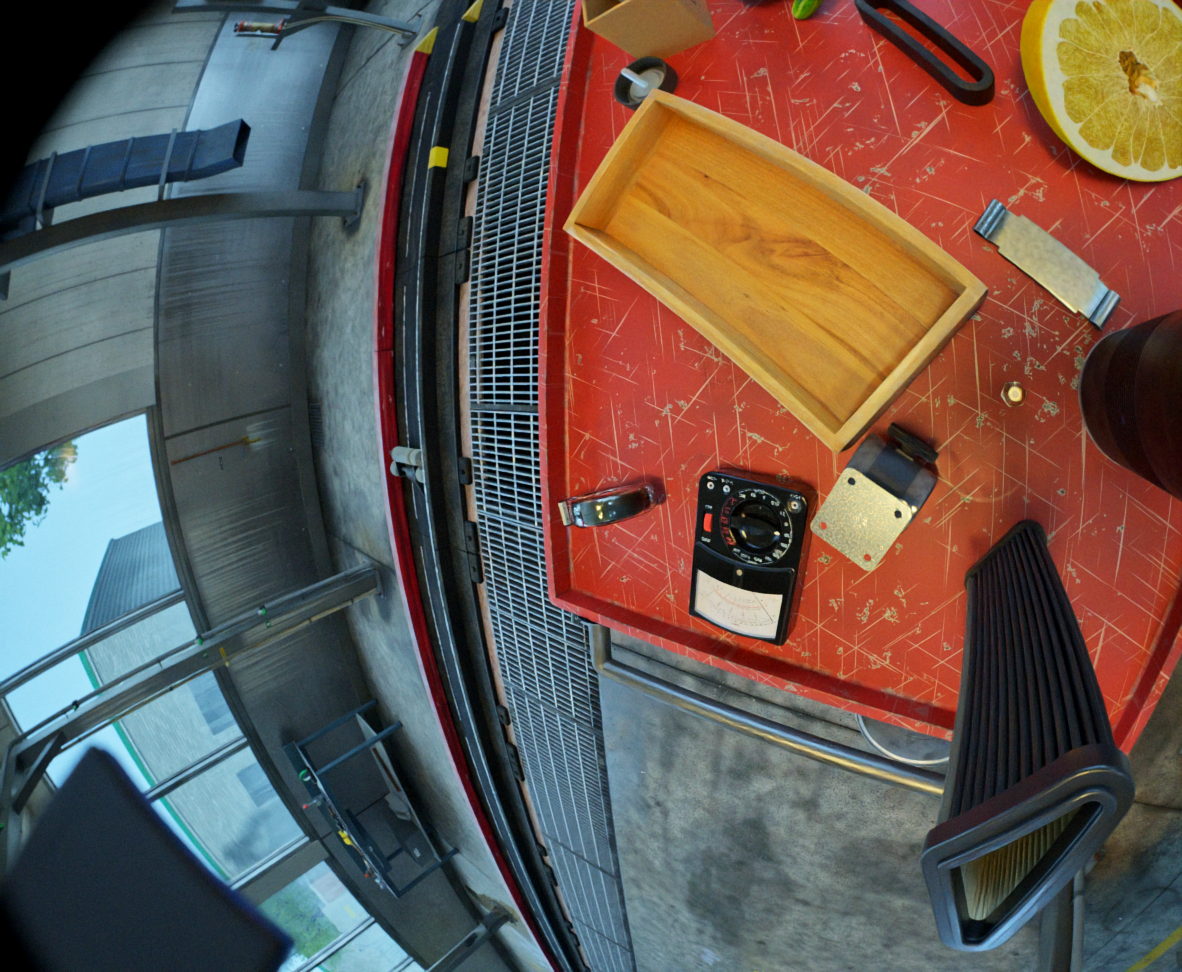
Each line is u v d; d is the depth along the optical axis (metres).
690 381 0.404
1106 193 0.190
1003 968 1.289
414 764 3.622
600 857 2.353
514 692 2.159
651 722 1.707
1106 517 0.272
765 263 0.327
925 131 0.238
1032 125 0.195
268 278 2.037
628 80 0.309
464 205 1.378
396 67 1.322
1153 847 0.882
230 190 1.447
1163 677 0.250
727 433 0.404
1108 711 0.304
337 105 1.665
